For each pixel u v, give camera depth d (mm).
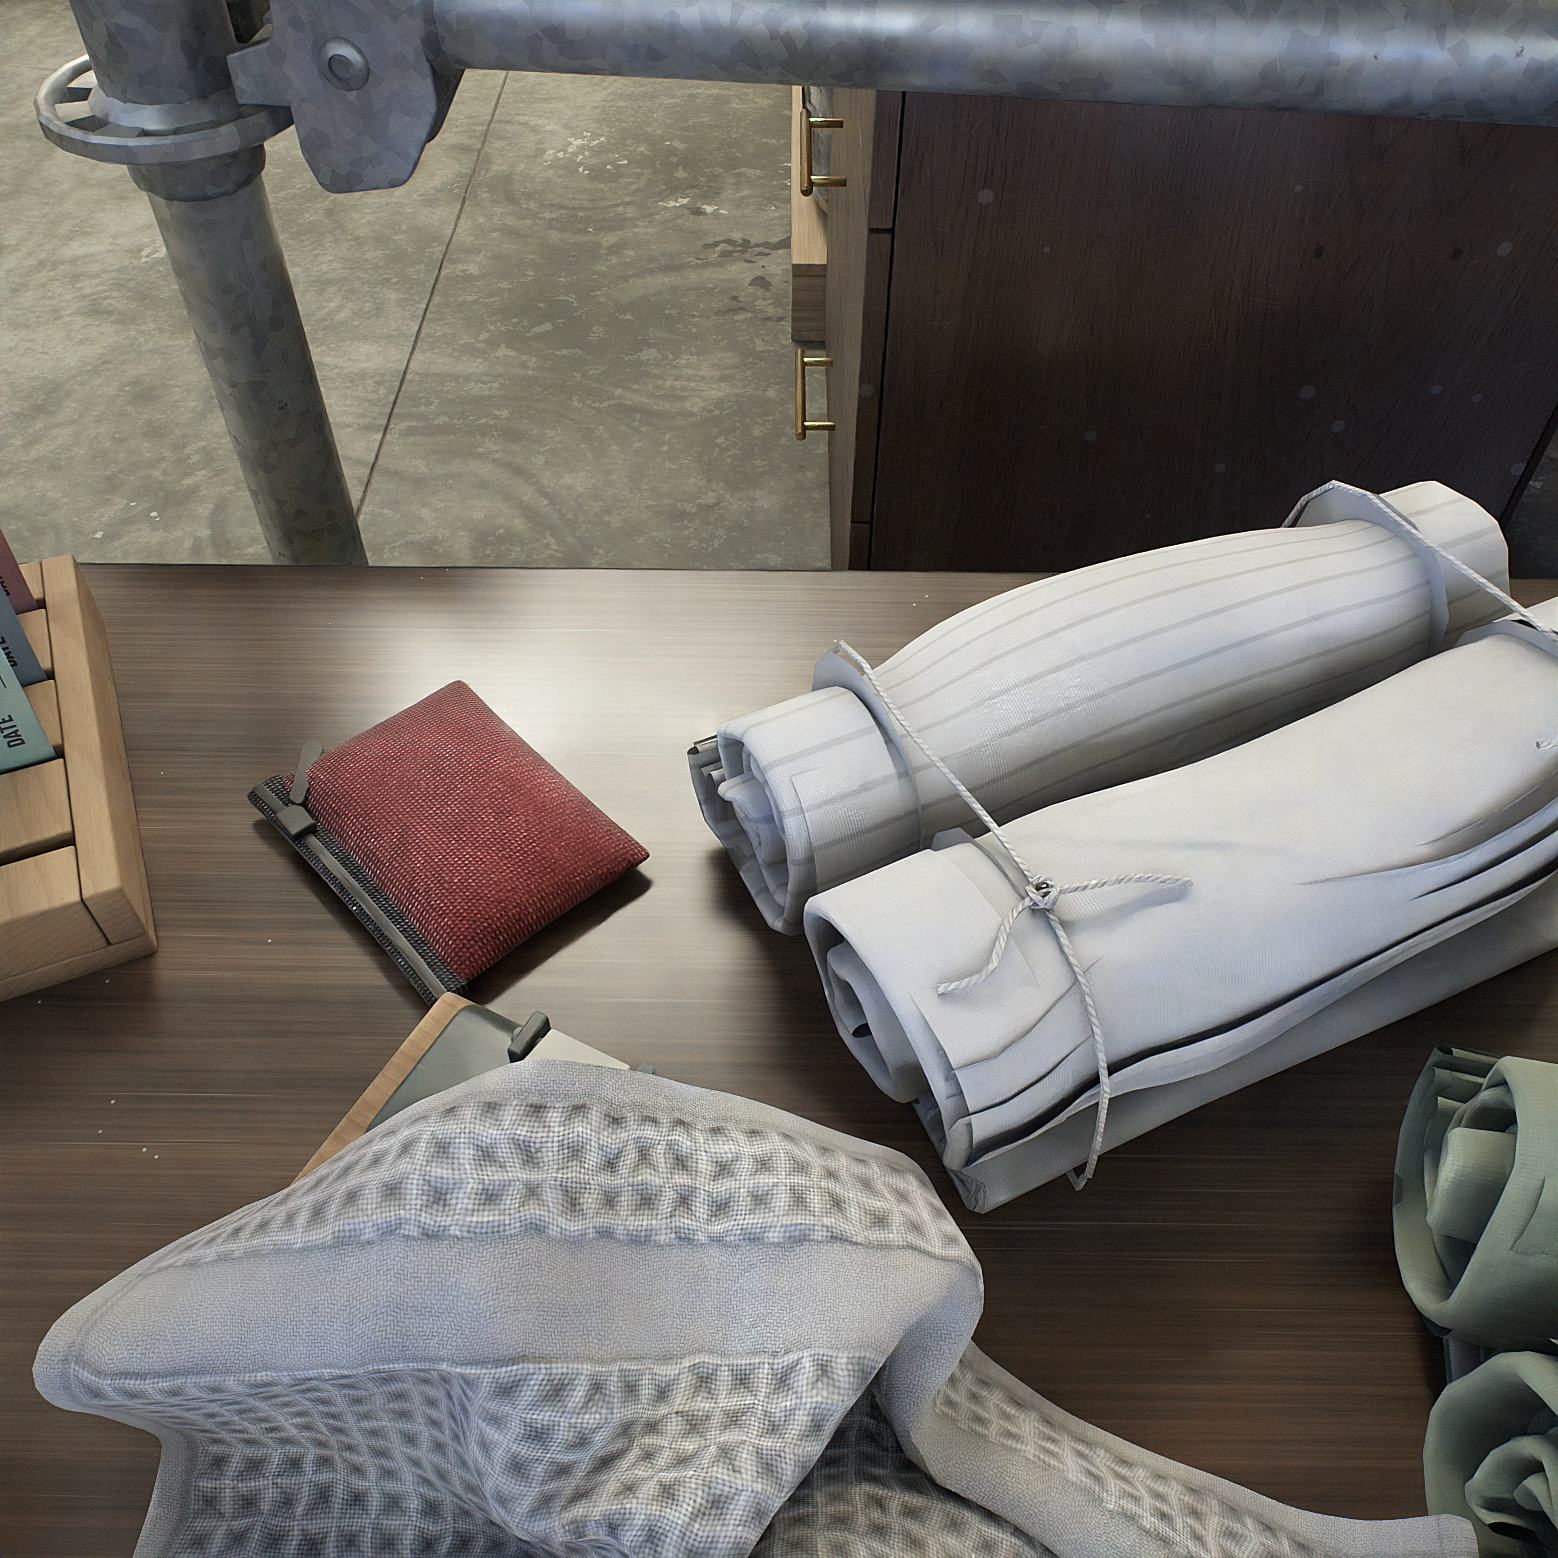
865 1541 271
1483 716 380
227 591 532
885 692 379
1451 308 1012
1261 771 365
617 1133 282
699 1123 297
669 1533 250
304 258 2175
